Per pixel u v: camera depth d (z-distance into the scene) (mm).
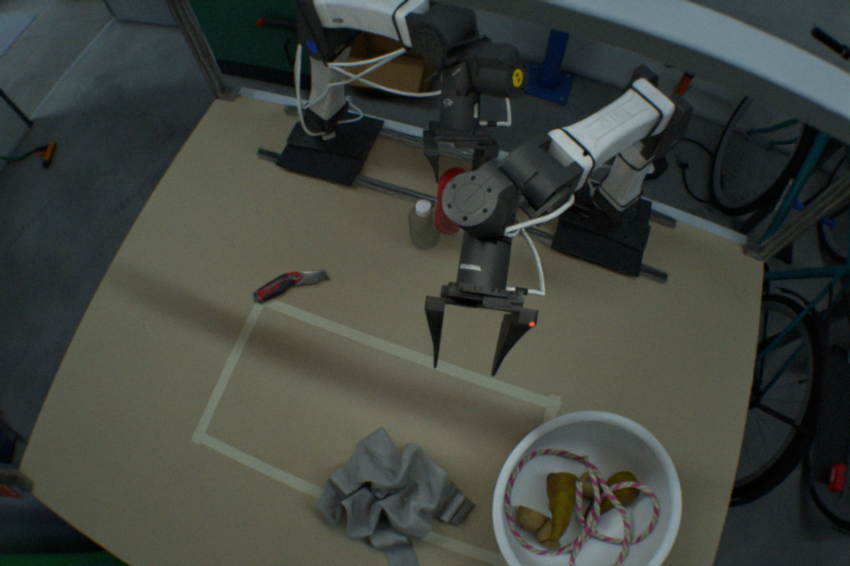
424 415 901
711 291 987
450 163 1105
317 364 937
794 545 1425
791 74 170
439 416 900
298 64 767
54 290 1824
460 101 643
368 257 1019
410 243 1031
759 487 1083
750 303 976
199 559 793
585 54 2095
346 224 1049
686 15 181
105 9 2574
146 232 1050
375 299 985
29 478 831
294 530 820
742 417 885
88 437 872
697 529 807
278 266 1014
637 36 181
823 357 1019
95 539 793
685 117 574
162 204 1077
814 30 1014
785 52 176
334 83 808
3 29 2629
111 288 998
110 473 847
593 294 987
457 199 479
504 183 467
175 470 855
